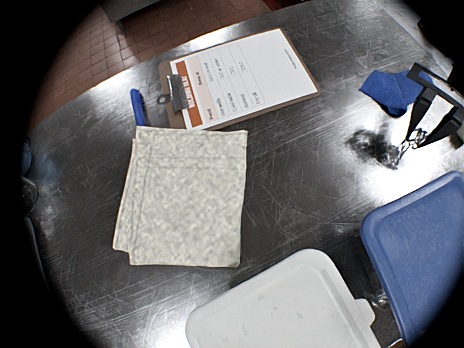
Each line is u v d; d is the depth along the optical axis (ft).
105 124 1.382
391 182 1.148
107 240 1.143
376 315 0.951
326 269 0.732
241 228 1.124
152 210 1.127
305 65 1.412
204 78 1.421
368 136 1.239
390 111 1.271
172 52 1.542
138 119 1.307
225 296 0.725
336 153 1.218
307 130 1.273
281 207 1.145
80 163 1.305
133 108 1.346
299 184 1.177
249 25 1.581
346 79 1.372
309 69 1.412
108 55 5.700
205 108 1.345
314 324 0.702
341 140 1.241
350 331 0.683
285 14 1.603
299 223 1.114
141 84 1.465
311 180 1.179
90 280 1.077
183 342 0.967
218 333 0.711
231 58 1.462
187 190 1.149
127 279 1.073
